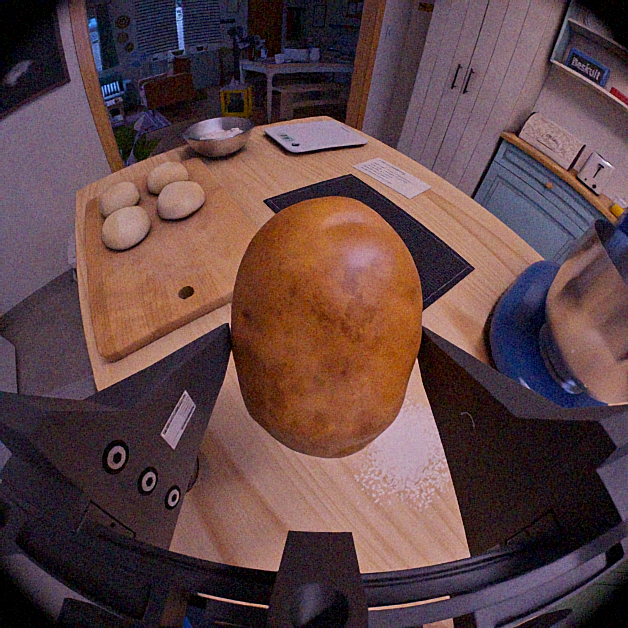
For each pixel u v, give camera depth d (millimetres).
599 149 887
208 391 86
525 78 807
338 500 211
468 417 67
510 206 1280
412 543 190
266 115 3058
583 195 876
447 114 1292
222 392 256
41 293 1210
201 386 81
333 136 582
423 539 192
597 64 522
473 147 1292
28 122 596
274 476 219
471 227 458
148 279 298
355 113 1857
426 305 337
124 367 255
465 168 1415
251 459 225
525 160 1067
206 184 418
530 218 1210
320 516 202
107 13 1918
